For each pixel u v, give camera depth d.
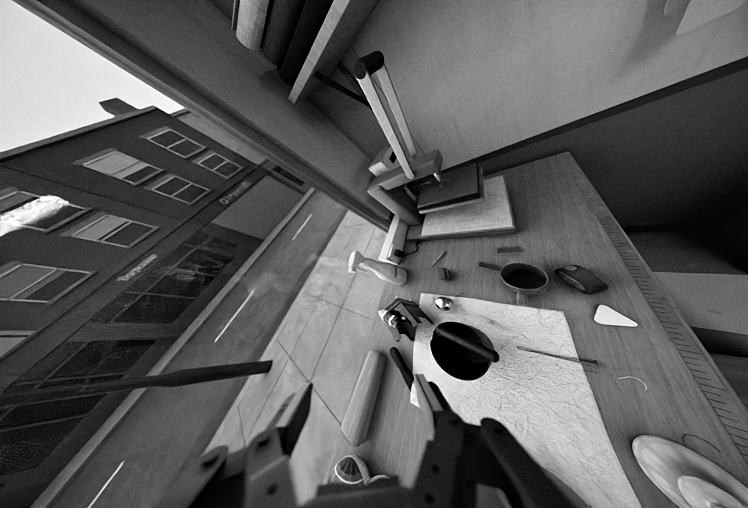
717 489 0.168
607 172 0.617
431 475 0.055
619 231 0.362
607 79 0.401
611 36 0.344
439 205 0.506
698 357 0.234
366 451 0.389
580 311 0.325
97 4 0.290
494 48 0.393
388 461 0.357
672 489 0.189
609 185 0.665
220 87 0.402
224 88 0.408
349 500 0.053
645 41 0.341
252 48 0.379
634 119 0.460
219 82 0.402
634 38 0.341
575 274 0.320
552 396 0.285
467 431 0.077
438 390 0.104
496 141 0.597
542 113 0.491
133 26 0.316
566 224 0.430
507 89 0.458
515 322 0.372
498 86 0.456
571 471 0.238
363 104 0.576
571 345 0.306
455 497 0.050
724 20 0.303
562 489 0.192
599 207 0.410
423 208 0.541
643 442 0.219
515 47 0.385
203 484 0.058
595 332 0.299
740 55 0.333
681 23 0.291
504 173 0.669
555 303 0.353
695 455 0.198
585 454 0.239
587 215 0.415
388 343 0.520
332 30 0.316
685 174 0.565
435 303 0.467
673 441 0.211
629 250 0.336
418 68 0.456
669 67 0.365
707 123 0.436
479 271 0.489
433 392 0.098
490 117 0.530
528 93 0.456
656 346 0.257
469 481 0.067
